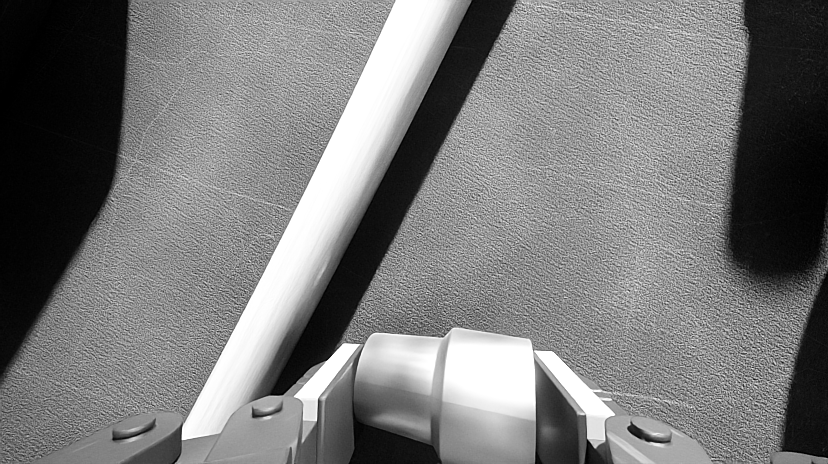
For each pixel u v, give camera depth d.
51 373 0.118
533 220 0.106
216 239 0.115
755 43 0.103
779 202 0.100
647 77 0.105
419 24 0.092
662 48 0.105
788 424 0.097
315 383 0.074
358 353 0.093
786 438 0.097
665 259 0.102
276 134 0.115
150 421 0.056
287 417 0.059
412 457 0.105
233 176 0.116
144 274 0.117
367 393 0.085
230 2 0.119
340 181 0.093
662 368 0.100
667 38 0.105
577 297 0.103
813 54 0.102
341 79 0.114
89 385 0.116
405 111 0.096
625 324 0.102
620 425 0.057
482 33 0.111
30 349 0.119
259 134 0.116
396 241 0.110
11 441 0.117
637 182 0.104
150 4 0.122
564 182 0.106
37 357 0.118
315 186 0.094
